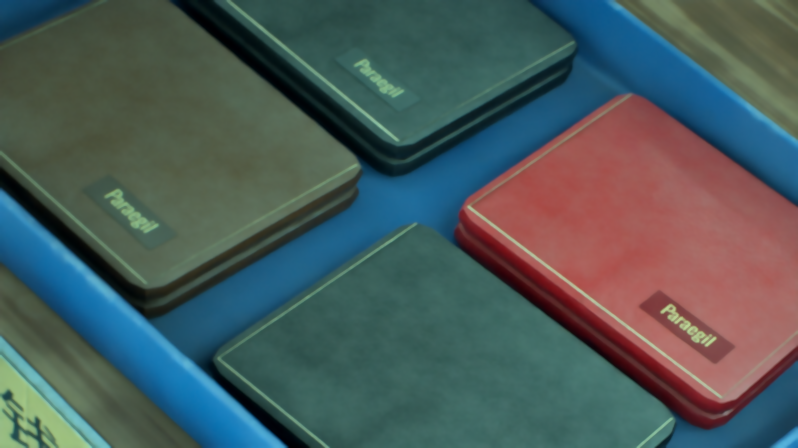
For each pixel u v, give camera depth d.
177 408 0.550
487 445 0.553
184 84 0.613
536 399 0.567
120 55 0.615
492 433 0.556
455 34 0.654
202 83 0.615
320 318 0.568
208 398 0.532
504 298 0.588
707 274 0.612
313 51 0.635
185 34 0.627
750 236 0.626
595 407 0.570
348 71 0.633
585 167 0.629
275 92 0.620
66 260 0.546
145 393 0.560
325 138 0.612
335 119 0.632
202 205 0.585
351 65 0.634
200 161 0.595
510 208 0.611
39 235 0.549
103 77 0.608
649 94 0.673
